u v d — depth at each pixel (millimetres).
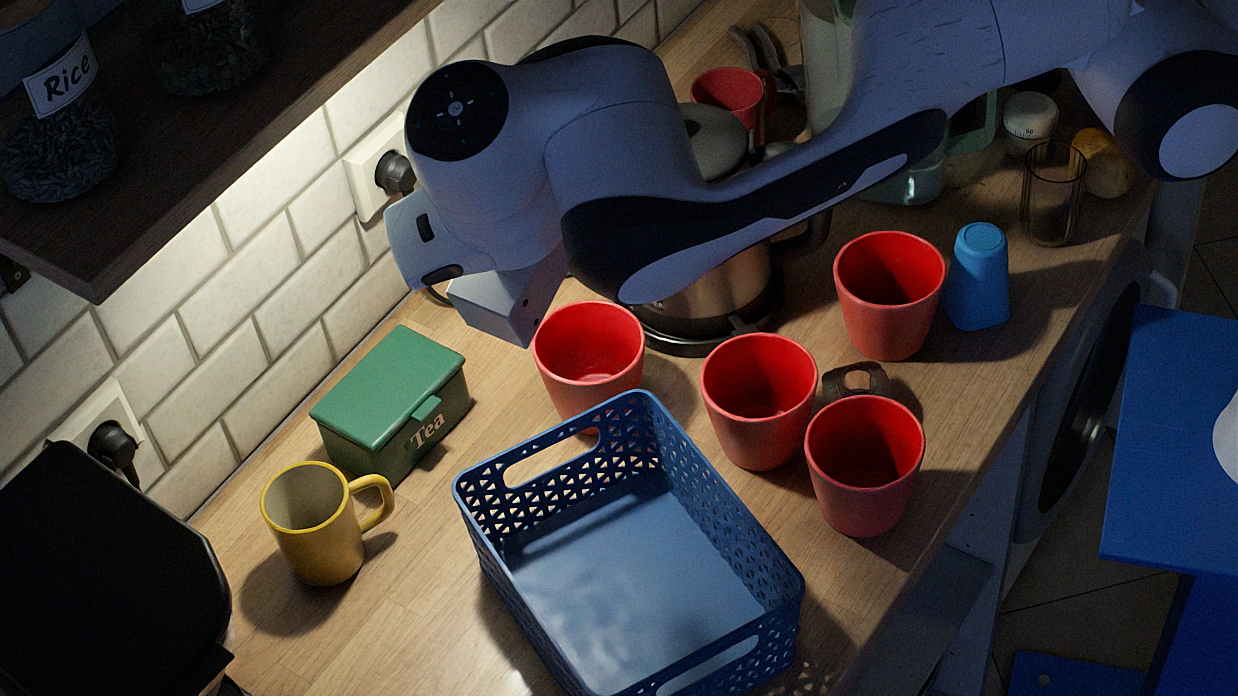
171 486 1496
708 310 1588
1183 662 1784
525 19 1704
